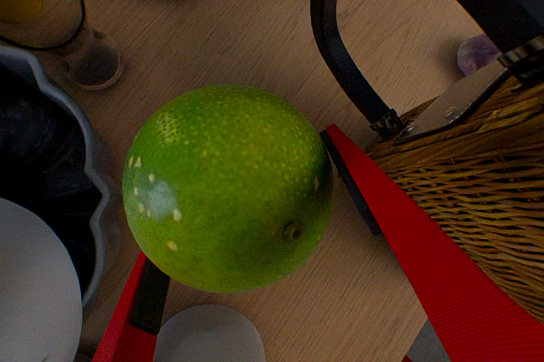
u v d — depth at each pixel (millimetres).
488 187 125
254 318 280
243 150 54
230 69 294
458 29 335
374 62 316
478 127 127
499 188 120
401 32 324
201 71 290
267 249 57
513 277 155
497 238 140
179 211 54
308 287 289
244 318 272
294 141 60
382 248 302
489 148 108
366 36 317
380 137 271
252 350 222
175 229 55
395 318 299
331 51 221
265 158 55
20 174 244
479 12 117
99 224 179
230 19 298
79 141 256
